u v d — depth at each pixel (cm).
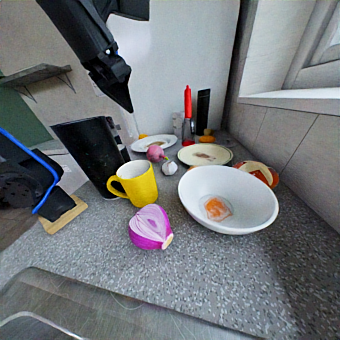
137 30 48.4
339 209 15.8
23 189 17.8
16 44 114.9
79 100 138.2
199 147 46.6
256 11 34.6
